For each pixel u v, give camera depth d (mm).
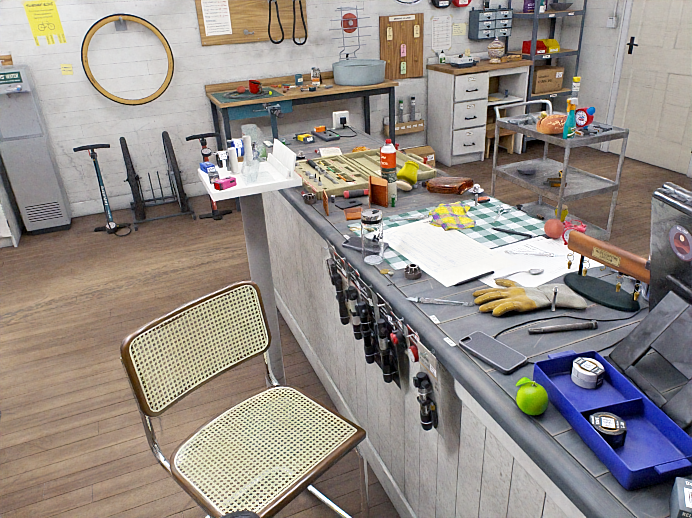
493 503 1250
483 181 4873
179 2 4252
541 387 1029
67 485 2057
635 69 4997
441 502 1532
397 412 1704
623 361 1137
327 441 1566
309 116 5022
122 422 2347
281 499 1397
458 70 4877
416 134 5528
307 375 2568
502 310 1338
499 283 1469
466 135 5204
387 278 1557
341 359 2165
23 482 2080
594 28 5301
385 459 1918
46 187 4139
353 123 5216
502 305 1344
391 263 1631
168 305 3208
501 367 1156
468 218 1891
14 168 4006
